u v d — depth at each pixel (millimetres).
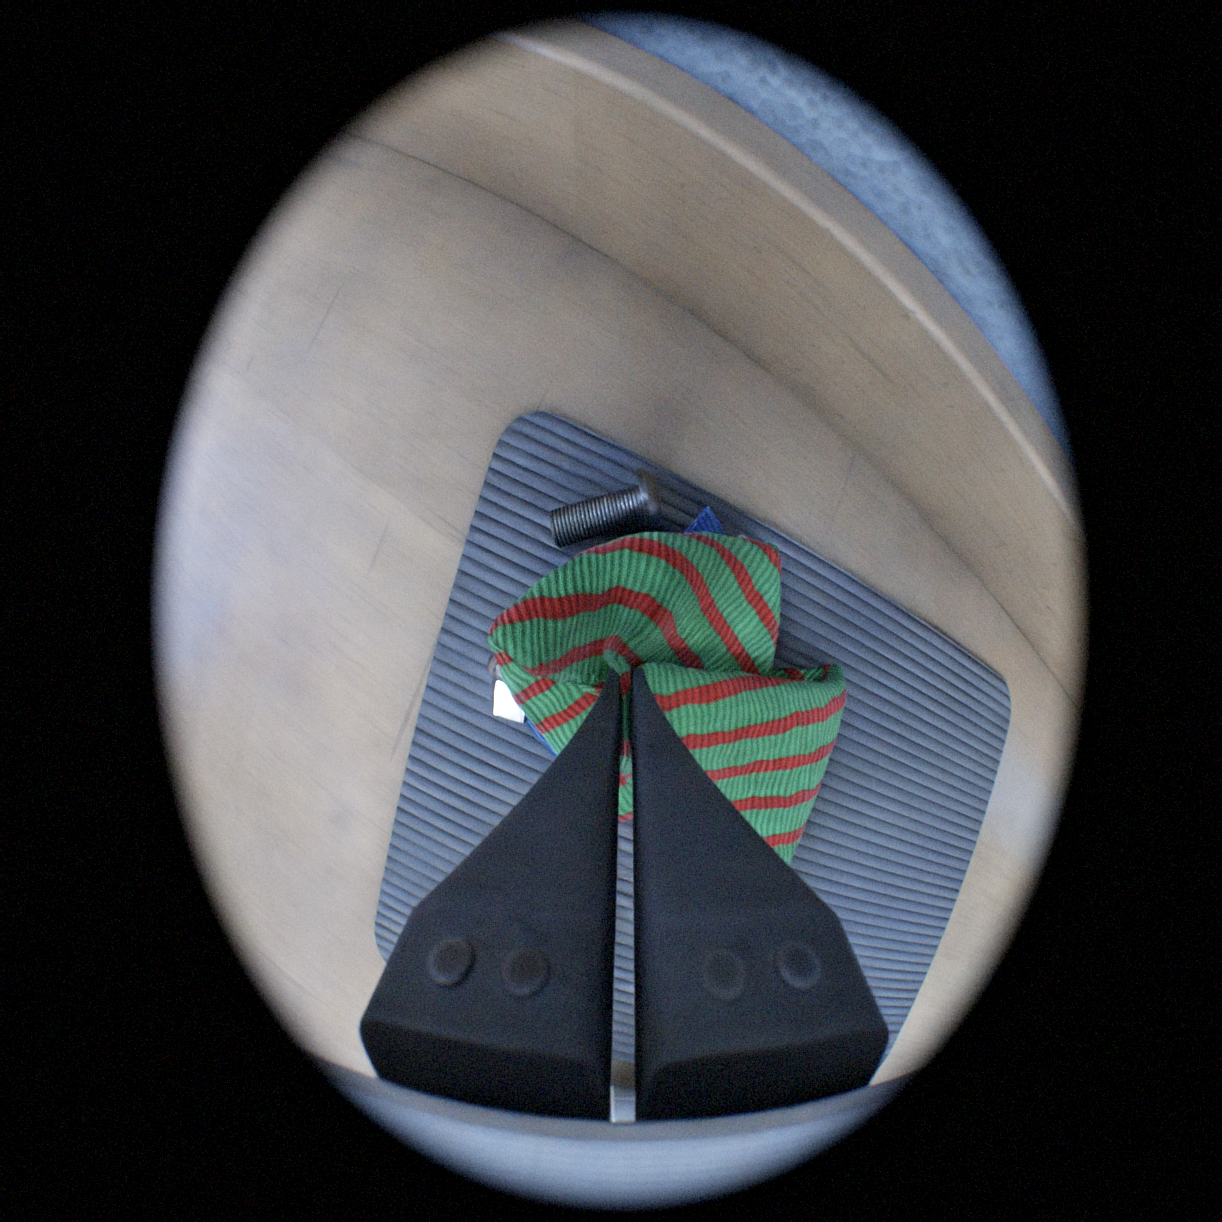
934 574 171
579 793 58
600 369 155
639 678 104
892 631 164
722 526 155
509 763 149
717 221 111
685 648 129
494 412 151
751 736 129
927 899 169
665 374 157
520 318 151
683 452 158
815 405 157
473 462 151
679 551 113
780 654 158
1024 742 180
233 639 141
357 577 147
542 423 148
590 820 53
